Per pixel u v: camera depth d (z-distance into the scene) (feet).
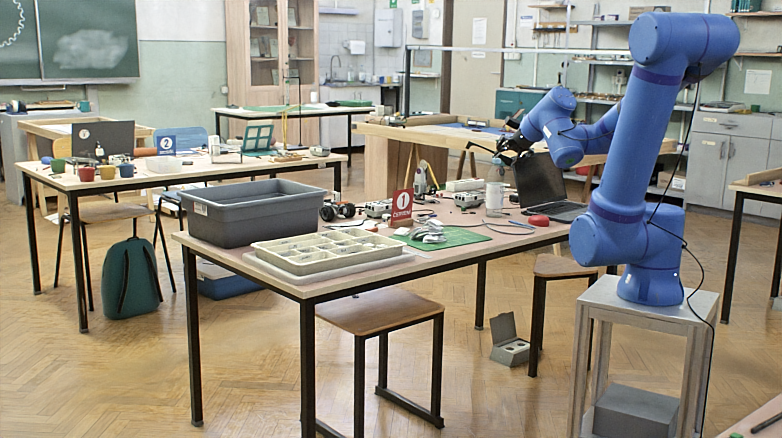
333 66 31.991
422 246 8.112
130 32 25.713
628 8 23.779
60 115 20.710
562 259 10.856
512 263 15.965
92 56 25.038
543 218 9.126
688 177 21.074
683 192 22.035
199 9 27.631
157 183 12.153
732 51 6.439
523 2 26.814
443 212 9.814
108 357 10.907
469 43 29.489
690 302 7.575
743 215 20.256
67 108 24.589
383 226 8.994
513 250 8.648
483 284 12.031
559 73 25.552
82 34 24.701
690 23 6.249
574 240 7.444
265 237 8.187
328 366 10.741
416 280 14.703
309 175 25.966
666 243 7.350
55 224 18.560
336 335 11.879
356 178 25.560
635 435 7.766
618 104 7.637
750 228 19.469
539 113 8.186
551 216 9.483
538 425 9.184
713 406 9.754
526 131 8.390
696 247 17.517
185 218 19.426
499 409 9.568
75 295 13.495
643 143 6.676
